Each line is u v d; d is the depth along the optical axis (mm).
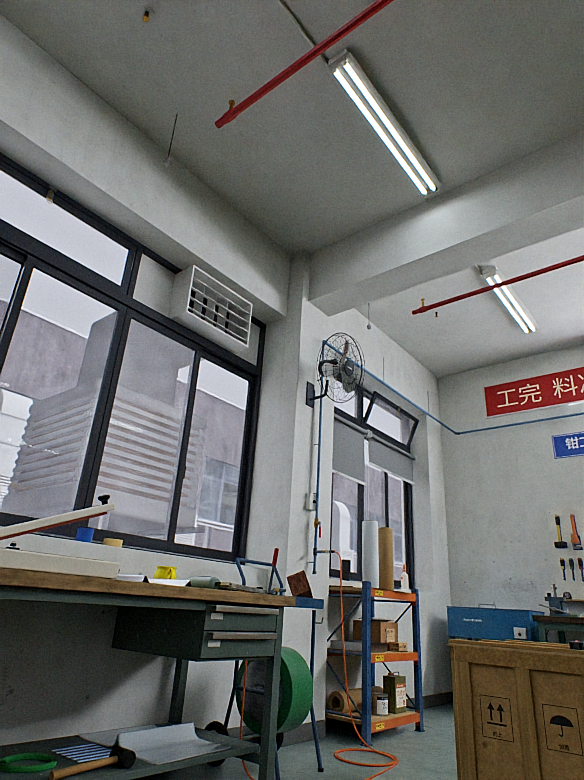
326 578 3776
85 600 1784
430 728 3910
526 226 3392
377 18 2737
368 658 3486
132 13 2788
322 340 4412
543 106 3143
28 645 2286
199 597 2118
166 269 3753
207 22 2808
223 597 2216
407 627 4844
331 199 3953
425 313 5344
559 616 4349
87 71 3111
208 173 3788
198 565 3103
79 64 3073
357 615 4262
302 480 3795
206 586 2481
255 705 2733
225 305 4018
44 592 1684
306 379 4105
